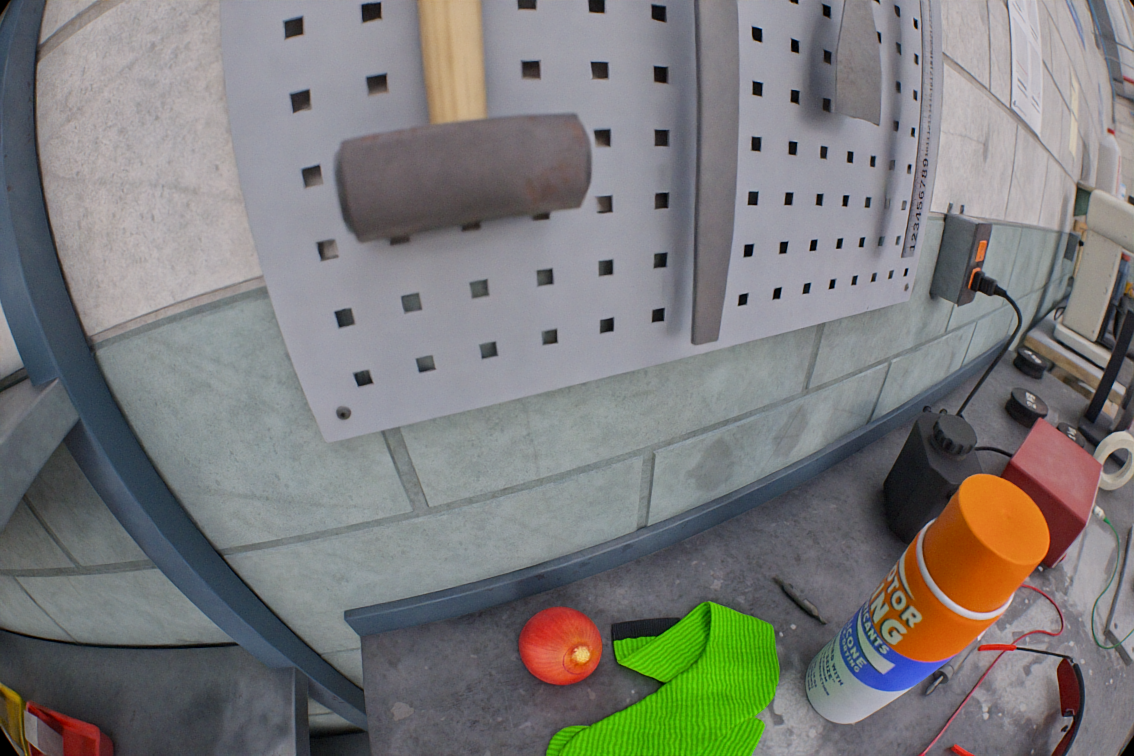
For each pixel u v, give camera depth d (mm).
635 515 404
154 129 126
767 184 255
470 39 129
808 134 246
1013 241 533
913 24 221
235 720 229
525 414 297
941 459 344
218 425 214
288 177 160
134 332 168
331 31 134
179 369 189
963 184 376
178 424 202
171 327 177
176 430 202
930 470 342
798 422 440
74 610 206
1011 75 321
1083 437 406
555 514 360
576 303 249
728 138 192
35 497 155
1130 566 183
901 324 444
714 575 400
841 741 223
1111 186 574
